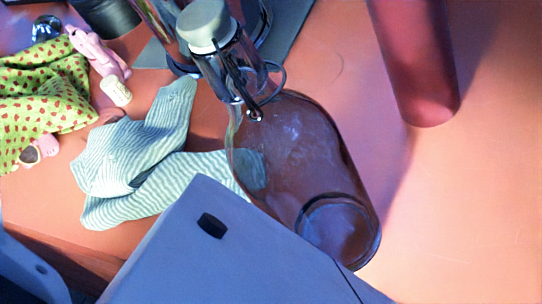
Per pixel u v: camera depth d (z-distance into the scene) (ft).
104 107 2.066
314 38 1.807
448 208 1.214
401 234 1.221
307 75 1.701
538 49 1.395
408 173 1.317
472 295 1.074
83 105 1.974
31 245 2.929
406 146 1.371
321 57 1.729
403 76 1.232
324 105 1.585
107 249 1.573
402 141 1.386
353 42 1.712
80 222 1.698
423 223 1.216
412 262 1.168
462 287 1.092
